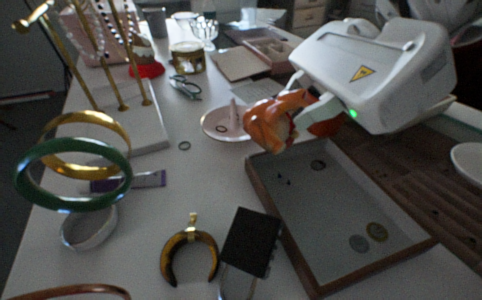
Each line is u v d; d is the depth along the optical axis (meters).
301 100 0.241
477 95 1.555
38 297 0.083
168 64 0.654
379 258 0.227
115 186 0.294
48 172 0.332
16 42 2.171
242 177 0.319
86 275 0.224
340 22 0.263
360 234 0.246
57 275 0.225
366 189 0.290
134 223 0.266
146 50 0.541
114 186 0.293
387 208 0.265
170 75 0.548
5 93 2.374
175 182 0.314
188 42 0.603
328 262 0.225
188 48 0.562
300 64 0.272
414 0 0.186
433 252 0.237
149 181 0.309
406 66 0.149
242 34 0.856
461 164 0.327
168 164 0.341
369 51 0.197
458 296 0.208
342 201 0.279
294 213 0.268
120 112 0.421
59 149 0.137
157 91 0.524
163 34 0.859
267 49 0.675
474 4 0.169
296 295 0.208
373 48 0.195
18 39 2.164
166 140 0.357
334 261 0.225
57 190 0.306
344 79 0.194
